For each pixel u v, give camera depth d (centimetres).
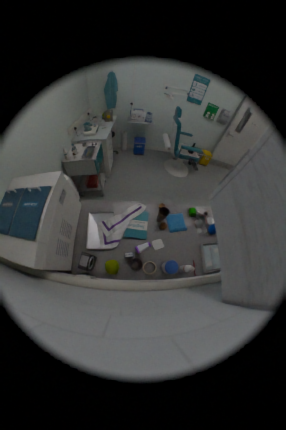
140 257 80.5
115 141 235.5
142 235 84.8
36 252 37.3
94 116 163.6
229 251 25.0
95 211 89.8
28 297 17.4
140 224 87.8
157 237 87.3
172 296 38.2
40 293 23.5
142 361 7.1
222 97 117.8
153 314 22.1
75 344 8.4
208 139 217.9
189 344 9.5
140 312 23.5
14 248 35.2
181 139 230.2
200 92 122.1
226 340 7.9
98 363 6.0
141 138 223.6
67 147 130.9
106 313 21.4
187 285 52.9
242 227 21.5
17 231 37.6
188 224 94.1
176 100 147.3
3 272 26.3
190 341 10.2
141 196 207.1
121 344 10.4
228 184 26.1
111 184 210.7
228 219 26.4
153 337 12.5
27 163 68.7
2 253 32.6
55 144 102.7
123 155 245.3
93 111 165.3
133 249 82.1
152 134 224.1
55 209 52.6
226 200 27.2
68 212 67.5
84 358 6.3
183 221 94.0
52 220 50.3
